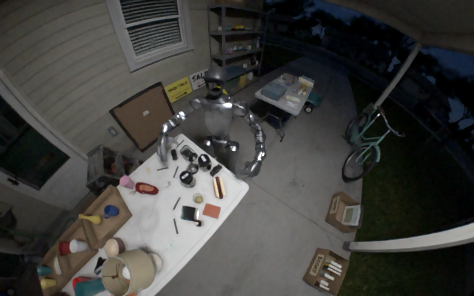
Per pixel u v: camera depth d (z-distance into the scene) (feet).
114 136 4.375
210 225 2.057
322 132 7.098
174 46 4.704
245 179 5.149
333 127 7.492
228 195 2.437
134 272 0.830
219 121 2.475
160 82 5.045
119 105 3.966
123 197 2.182
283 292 2.490
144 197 2.259
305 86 5.489
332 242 3.390
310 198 4.599
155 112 5.563
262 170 5.425
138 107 4.752
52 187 2.281
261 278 2.857
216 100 2.245
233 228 3.944
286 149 6.174
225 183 2.595
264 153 2.235
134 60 3.628
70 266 0.887
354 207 3.743
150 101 5.113
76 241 1.117
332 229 3.709
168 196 2.337
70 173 2.970
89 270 1.036
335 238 3.467
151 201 2.227
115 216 1.878
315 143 6.498
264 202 4.557
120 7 2.051
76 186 3.318
